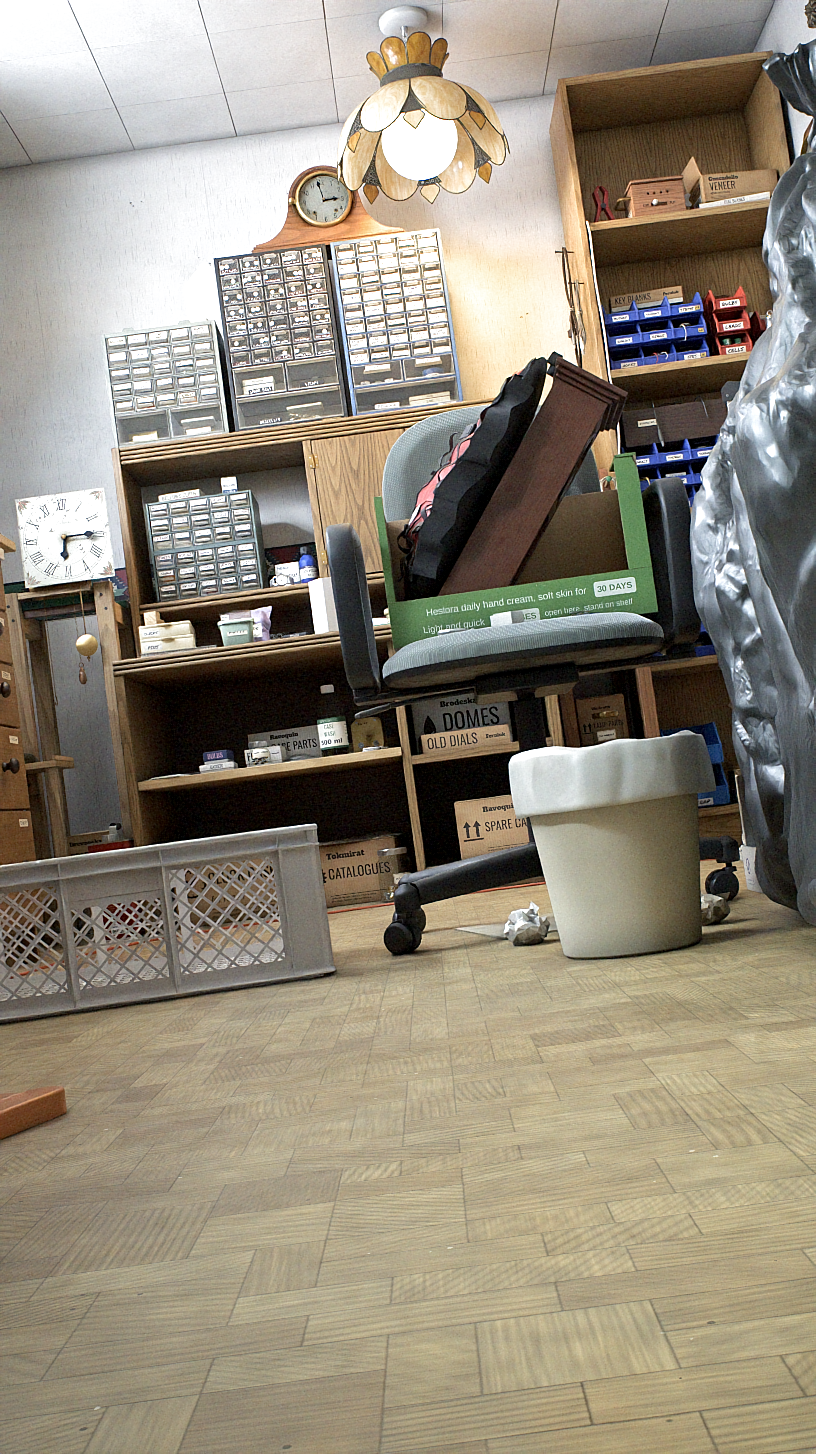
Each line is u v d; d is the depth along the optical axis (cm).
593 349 391.7
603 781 178.5
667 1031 125.8
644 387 399.3
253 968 206.0
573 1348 57.6
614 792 178.3
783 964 157.1
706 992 144.7
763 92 397.5
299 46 379.2
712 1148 85.1
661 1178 80.2
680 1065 110.4
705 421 390.4
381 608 412.2
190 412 398.0
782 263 156.8
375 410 409.0
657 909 181.5
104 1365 62.8
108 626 371.1
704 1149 85.1
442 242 421.7
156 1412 56.8
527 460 242.5
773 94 389.1
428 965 203.2
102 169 423.8
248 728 411.4
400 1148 95.6
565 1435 50.0
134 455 388.6
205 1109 118.5
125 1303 70.9
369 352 392.7
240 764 410.8
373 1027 151.3
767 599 169.0
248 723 411.5
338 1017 162.5
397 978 192.5
